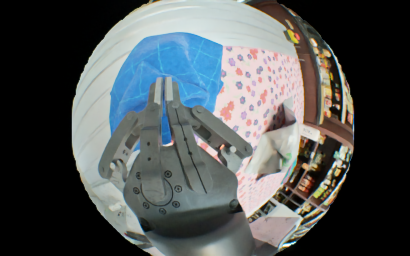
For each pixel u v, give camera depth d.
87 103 0.073
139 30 0.089
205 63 0.171
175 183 0.053
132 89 0.091
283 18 0.208
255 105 0.263
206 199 0.053
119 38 0.066
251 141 0.295
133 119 0.060
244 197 0.414
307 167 0.627
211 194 0.056
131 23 0.059
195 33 0.155
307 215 0.499
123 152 0.054
